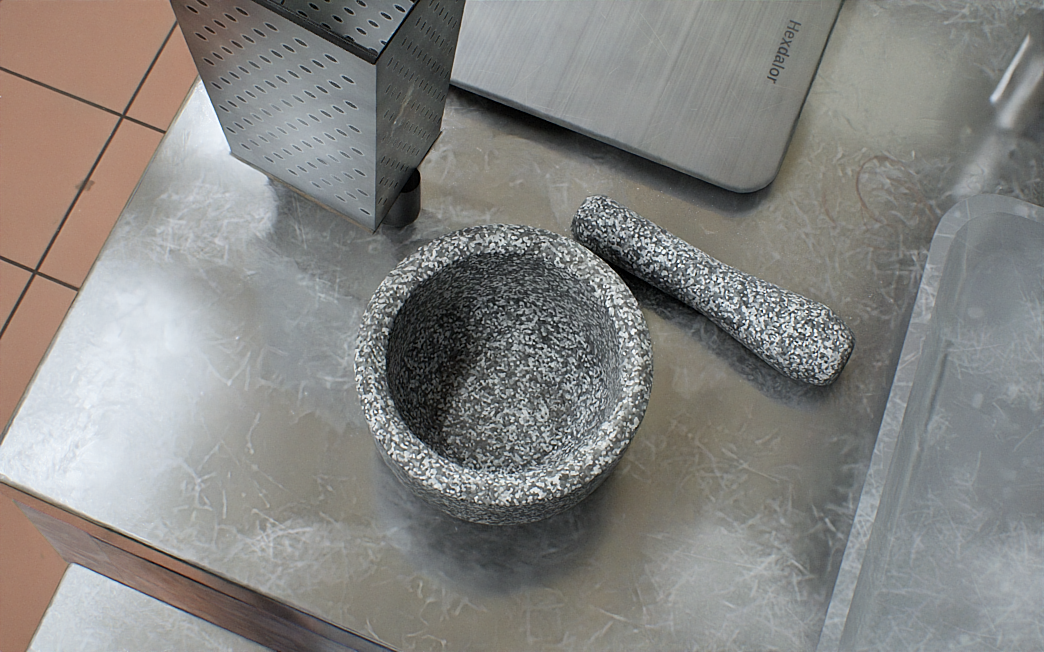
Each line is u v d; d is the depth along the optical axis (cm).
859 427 84.0
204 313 84.6
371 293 85.4
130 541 80.9
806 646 79.8
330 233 86.6
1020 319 86.4
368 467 82.0
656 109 88.1
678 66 89.1
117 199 181.9
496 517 74.8
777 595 80.6
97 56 188.4
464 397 81.1
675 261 83.7
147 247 85.8
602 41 89.4
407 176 81.5
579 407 80.5
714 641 79.7
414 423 79.2
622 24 89.9
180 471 81.5
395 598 79.7
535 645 79.2
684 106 88.2
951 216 86.1
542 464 79.8
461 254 76.5
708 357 85.0
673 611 80.1
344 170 75.9
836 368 81.9
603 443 73.2
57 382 82.9
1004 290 86.9
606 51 89.2
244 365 83.7
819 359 81.7
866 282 87.0
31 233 179.9
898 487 82.1
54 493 80.8
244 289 85.2
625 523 81.6
